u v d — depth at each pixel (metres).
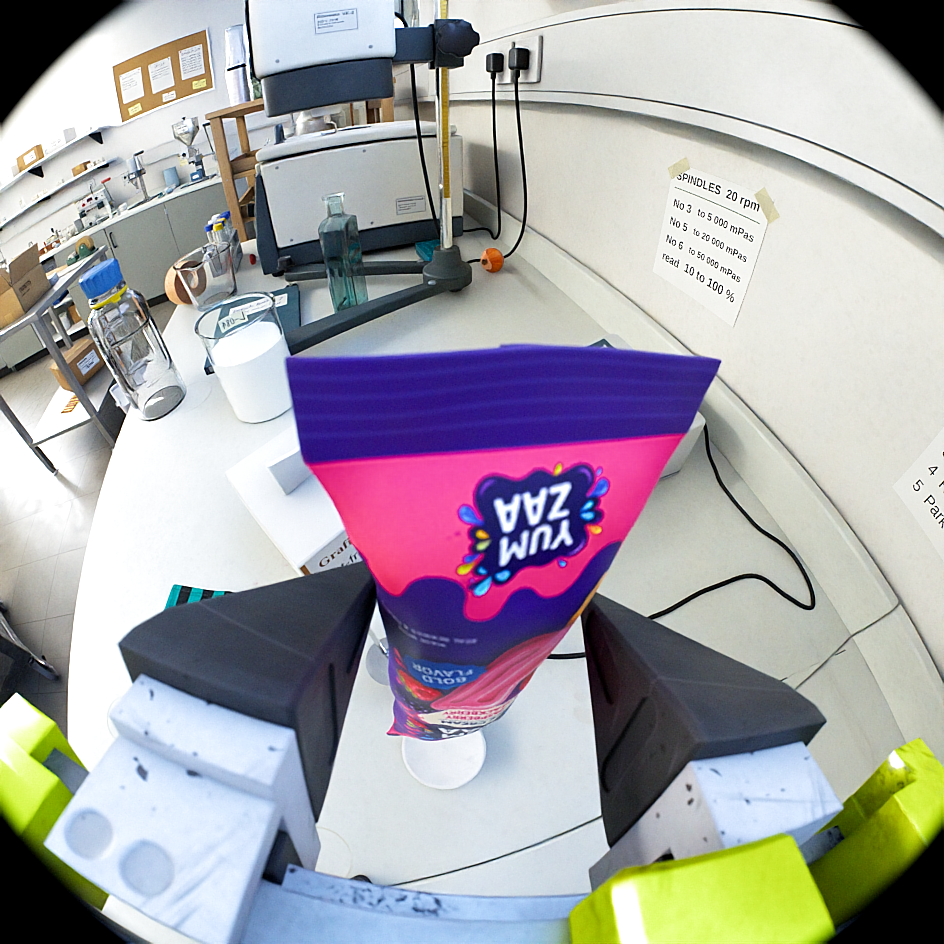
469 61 0.626
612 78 0.337
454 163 0.664
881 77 0.096
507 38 0.473
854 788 0.178
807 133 0.181
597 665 0.080
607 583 0.320
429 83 0.884
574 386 0.052
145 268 2.451
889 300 0.204
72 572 1.190
